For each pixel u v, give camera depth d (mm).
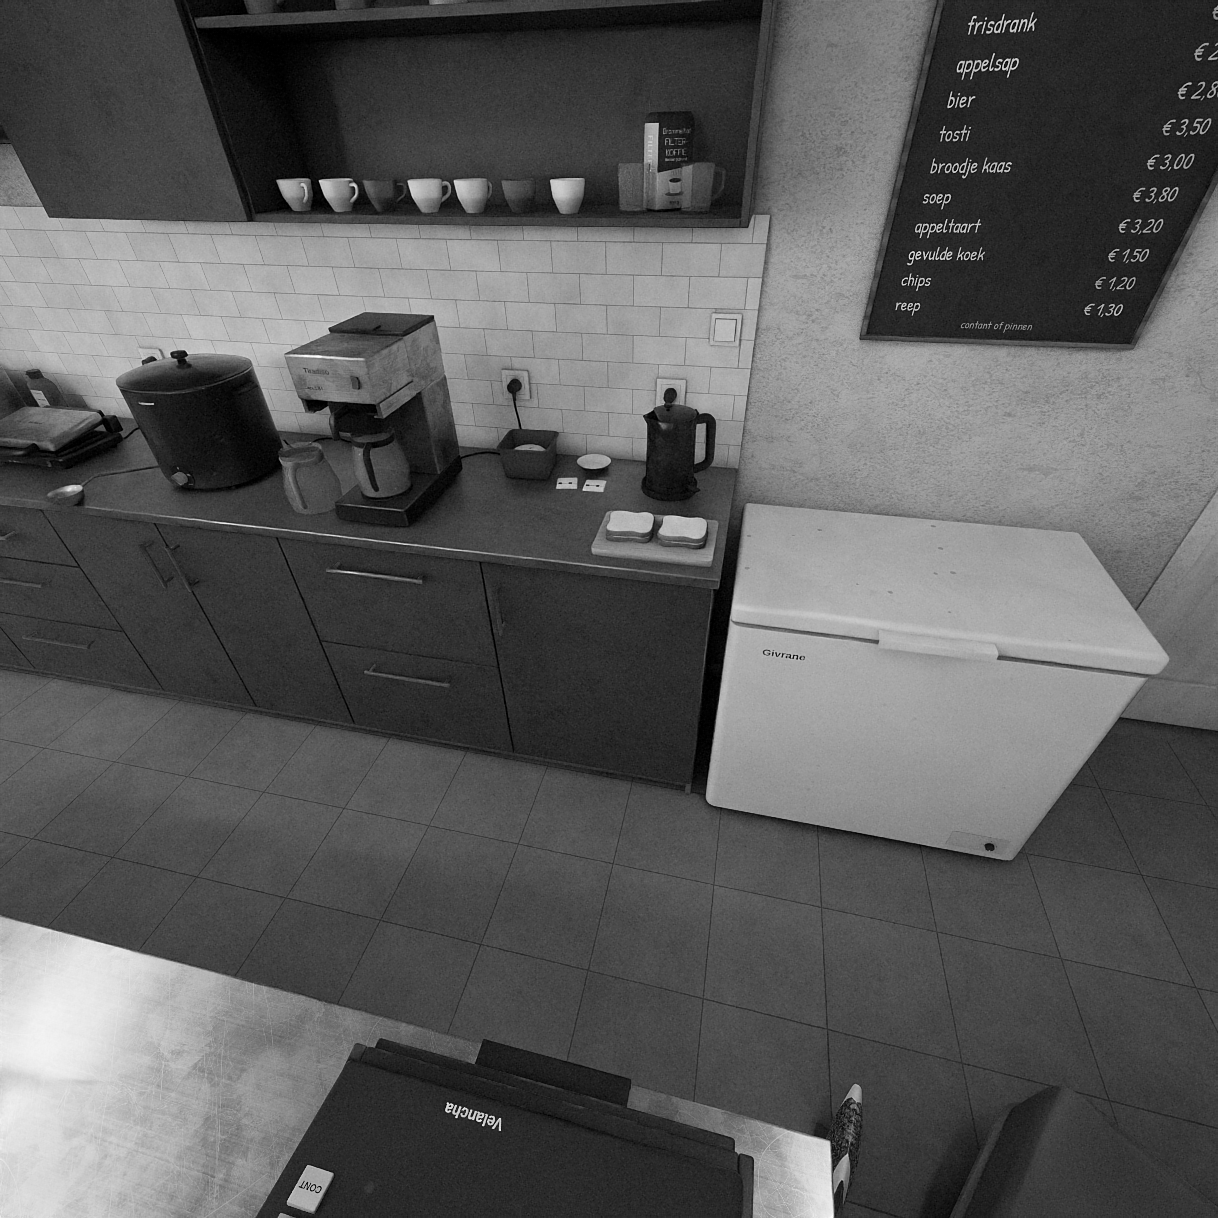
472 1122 543
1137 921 1675
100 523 1807
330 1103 551
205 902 1756
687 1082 1407
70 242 1923
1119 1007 1515
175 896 1772
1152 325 1449
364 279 1785
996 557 1564
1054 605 1405
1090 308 1445
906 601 1426
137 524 1774
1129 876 1774
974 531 1665
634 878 1788
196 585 1884
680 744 1834
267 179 1519
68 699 2402
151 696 2407
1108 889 1744
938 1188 1265
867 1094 1386
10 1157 639
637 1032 1485
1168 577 1797
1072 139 1280
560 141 1480
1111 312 1441
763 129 1387
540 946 1644
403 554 1614
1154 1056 1437
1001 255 1421
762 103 1192
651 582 1488
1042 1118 1065
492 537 1587
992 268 1439
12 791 2069
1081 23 1182
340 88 1516
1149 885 1752
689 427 1618
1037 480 1718
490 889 1770
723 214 1337
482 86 1450
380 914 1719
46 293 2053
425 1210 487
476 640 1755
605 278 1639
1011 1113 1183
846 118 1345
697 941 1648
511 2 1159
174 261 1883
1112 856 1822
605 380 1807
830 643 1435
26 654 2367
